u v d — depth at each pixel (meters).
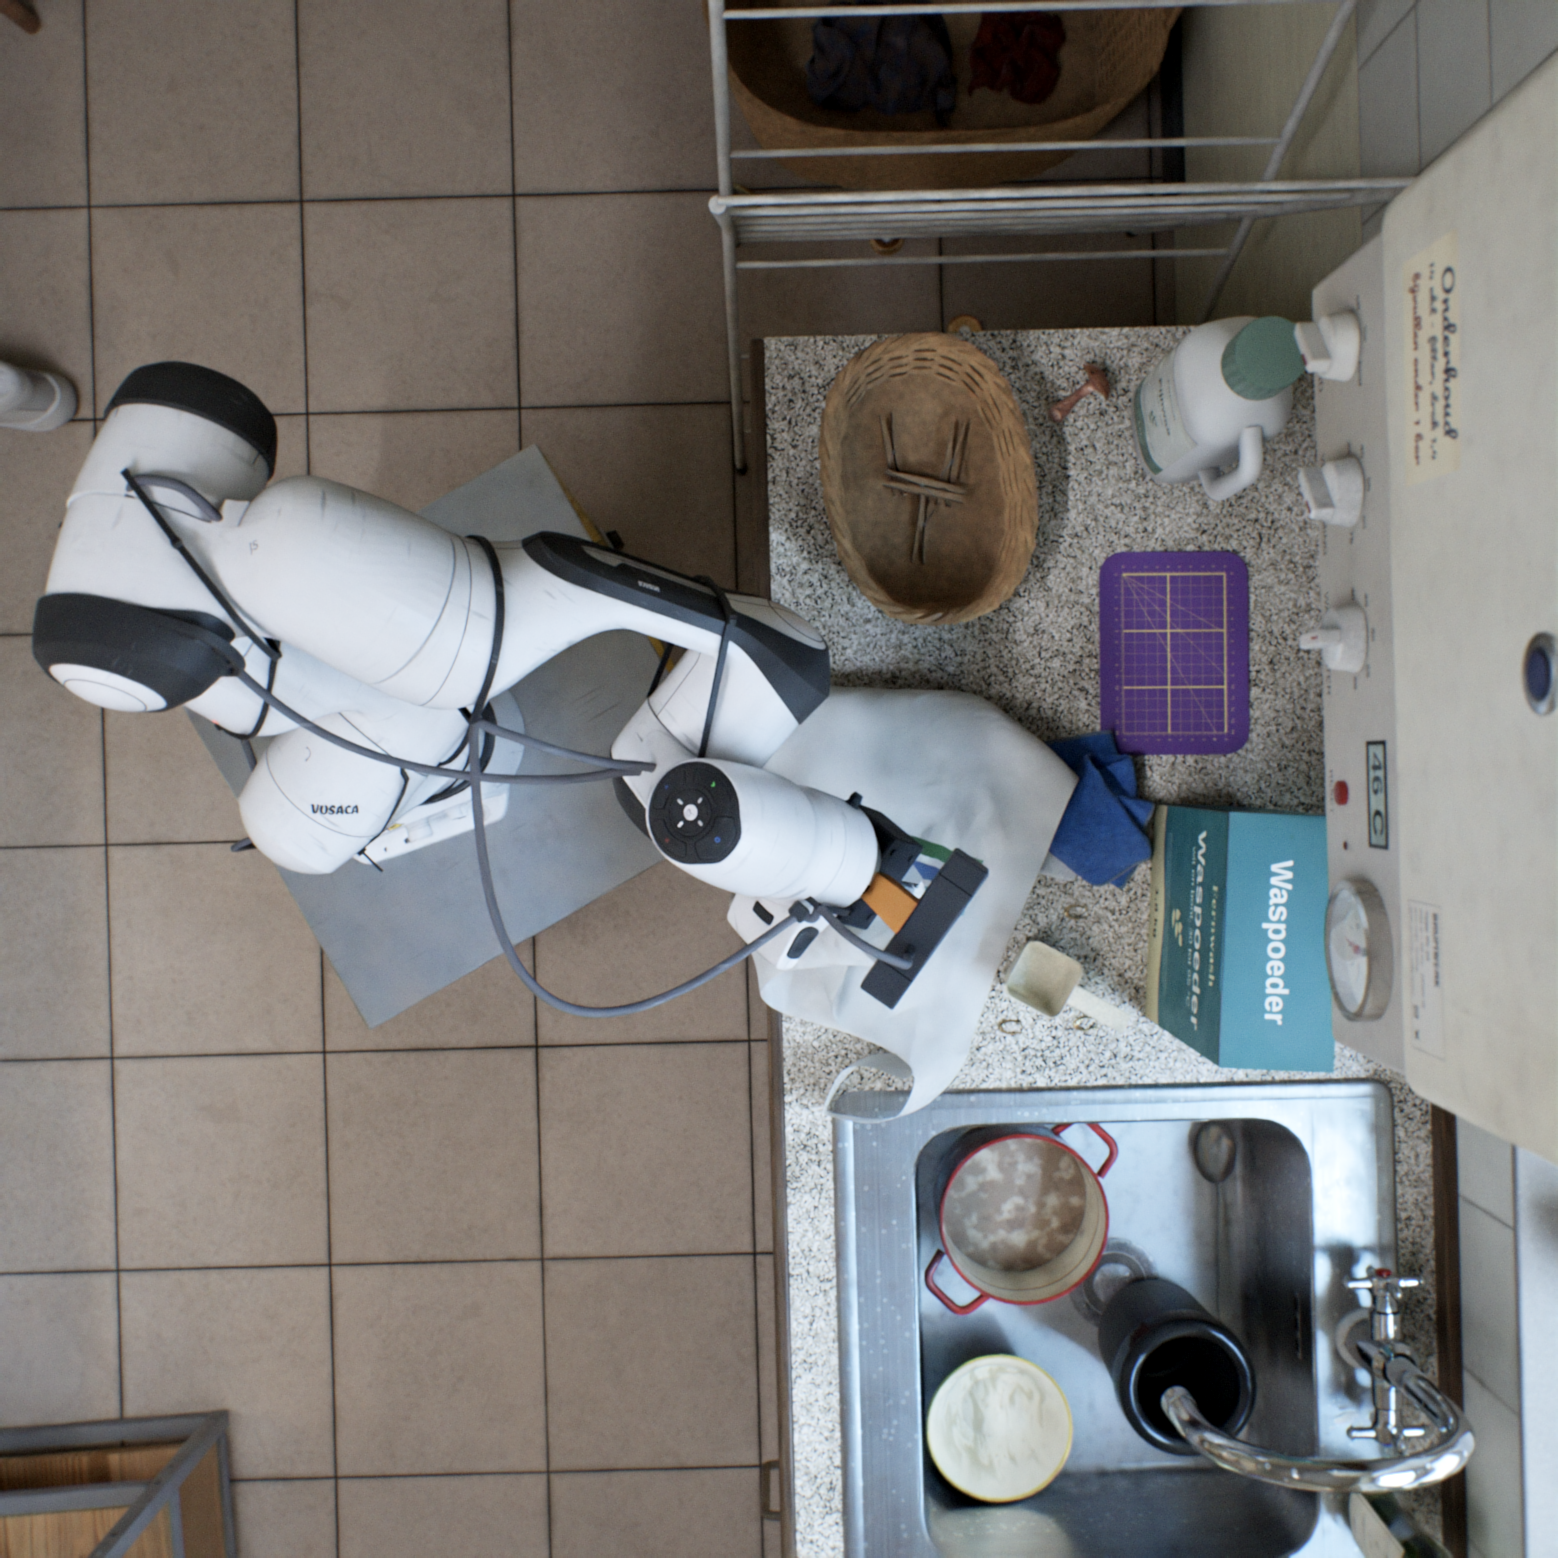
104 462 1.018
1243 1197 1.692
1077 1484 1.668
